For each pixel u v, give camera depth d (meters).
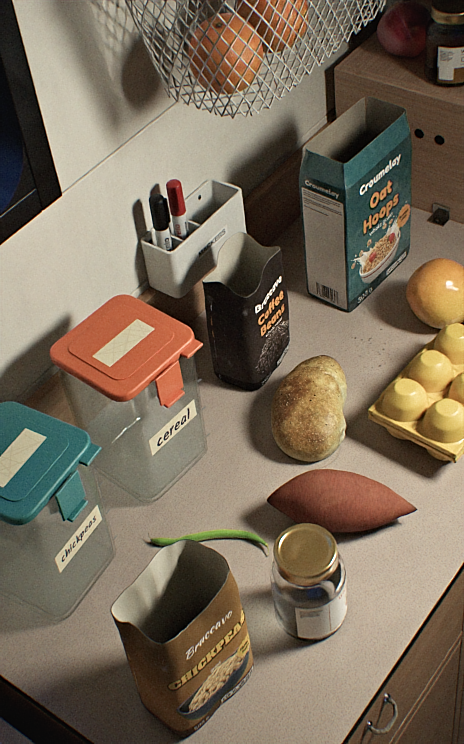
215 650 0.949
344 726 0.993
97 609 1.106
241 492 1.191
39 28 1.010
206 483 1.205
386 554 1.116
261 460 1.219
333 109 1.514
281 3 1.101
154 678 0.929
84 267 1.195
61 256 1.156
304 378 1.227
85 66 1.079
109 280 1.240
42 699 1.043
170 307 1.334
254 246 1.258
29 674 1.063
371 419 1.204
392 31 1.390
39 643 1.086
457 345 1.219
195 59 1.073
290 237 1.486
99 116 1.123
